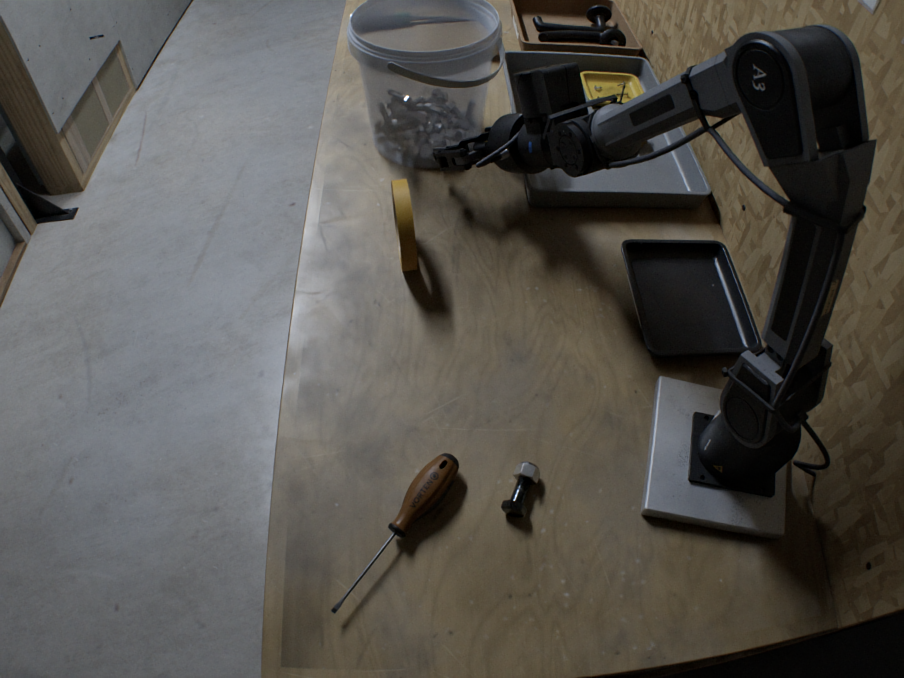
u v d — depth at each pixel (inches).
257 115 93.52
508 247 30.83
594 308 28.73
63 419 62.68
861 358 19.93
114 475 59.21
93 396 64.51
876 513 18.49
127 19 91.77
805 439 23.93
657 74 39.29
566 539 22.59
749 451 20.65
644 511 22.67
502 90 38.76
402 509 22.36
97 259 76.39
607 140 21.63
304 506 23.26
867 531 18.92
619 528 22.79
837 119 14.22
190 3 121.12
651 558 22.07
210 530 56.44
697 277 29.76
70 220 80.96
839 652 48.25
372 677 19.63
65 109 75.97
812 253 14.82
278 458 24.38
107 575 53.02
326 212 32.20
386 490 23.71
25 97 68.64
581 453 24.61
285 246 77.18
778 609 20.56
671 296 29.04
